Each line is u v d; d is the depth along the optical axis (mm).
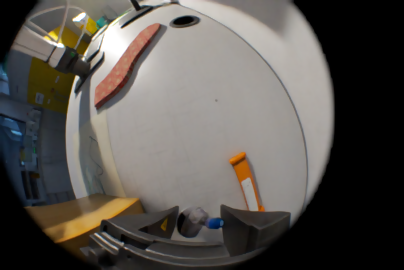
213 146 92
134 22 262
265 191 50
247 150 76
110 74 184
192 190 87
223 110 97
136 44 181
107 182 129
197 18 148
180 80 125
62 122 985
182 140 106
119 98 161
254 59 91
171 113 119
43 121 665
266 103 77
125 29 267
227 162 82
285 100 64
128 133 135
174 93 124
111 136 148
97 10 382
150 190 103
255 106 83
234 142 85
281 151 55
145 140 123
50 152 643
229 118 93
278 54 57
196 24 145
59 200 411
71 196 604
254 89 86
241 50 101
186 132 107
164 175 103
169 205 89
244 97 90
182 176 95
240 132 84
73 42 436
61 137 896
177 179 96
